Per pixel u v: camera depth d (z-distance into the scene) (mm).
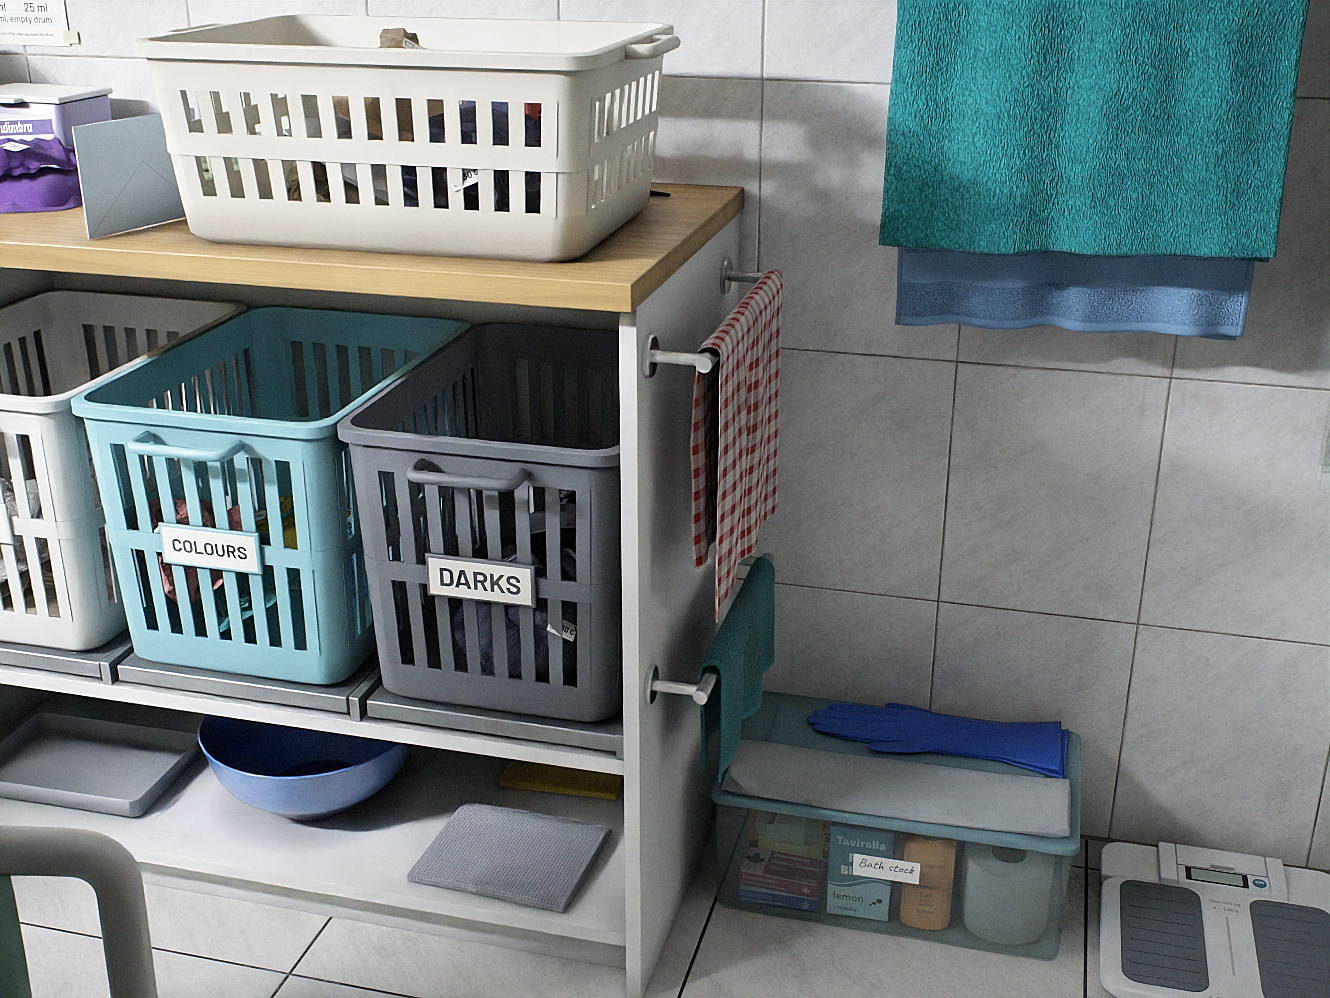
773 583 1887
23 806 1948
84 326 2137
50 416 1665
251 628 1852
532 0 1813
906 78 1568
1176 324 1665
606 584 1571
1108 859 1960
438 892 1784
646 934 1731
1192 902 1875
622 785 1991
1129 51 1495
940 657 1999
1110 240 1571
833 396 1902
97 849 497
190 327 2055
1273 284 1717
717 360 1581
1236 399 1775
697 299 1663
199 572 1694
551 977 1779
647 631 1591
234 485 1983
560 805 1953
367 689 1715
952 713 2025
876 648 2018
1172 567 1871
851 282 1842
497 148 1410
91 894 1923
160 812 1936
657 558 1602
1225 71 1478
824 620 2023
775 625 2045
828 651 2039
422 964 1800
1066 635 1941
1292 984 1737
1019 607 1944
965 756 1907
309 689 1722
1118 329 1689
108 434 1648
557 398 1950
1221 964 1770
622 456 1485
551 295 1408
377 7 1866
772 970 1792
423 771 2027
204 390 1898
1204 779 1967
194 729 2126
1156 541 1864
